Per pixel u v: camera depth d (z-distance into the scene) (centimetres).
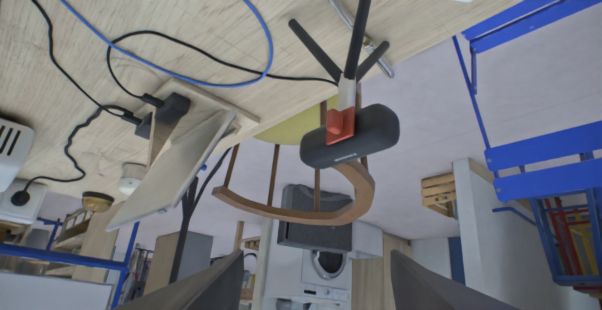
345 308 407.3
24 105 60.8
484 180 242.9
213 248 622.7
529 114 183.6
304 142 32.4
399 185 286.6
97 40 44.5
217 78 49.8
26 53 48.0
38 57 48.5
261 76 47.5
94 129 67.1
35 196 98.0
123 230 537.0
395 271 14.5
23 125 67.8
